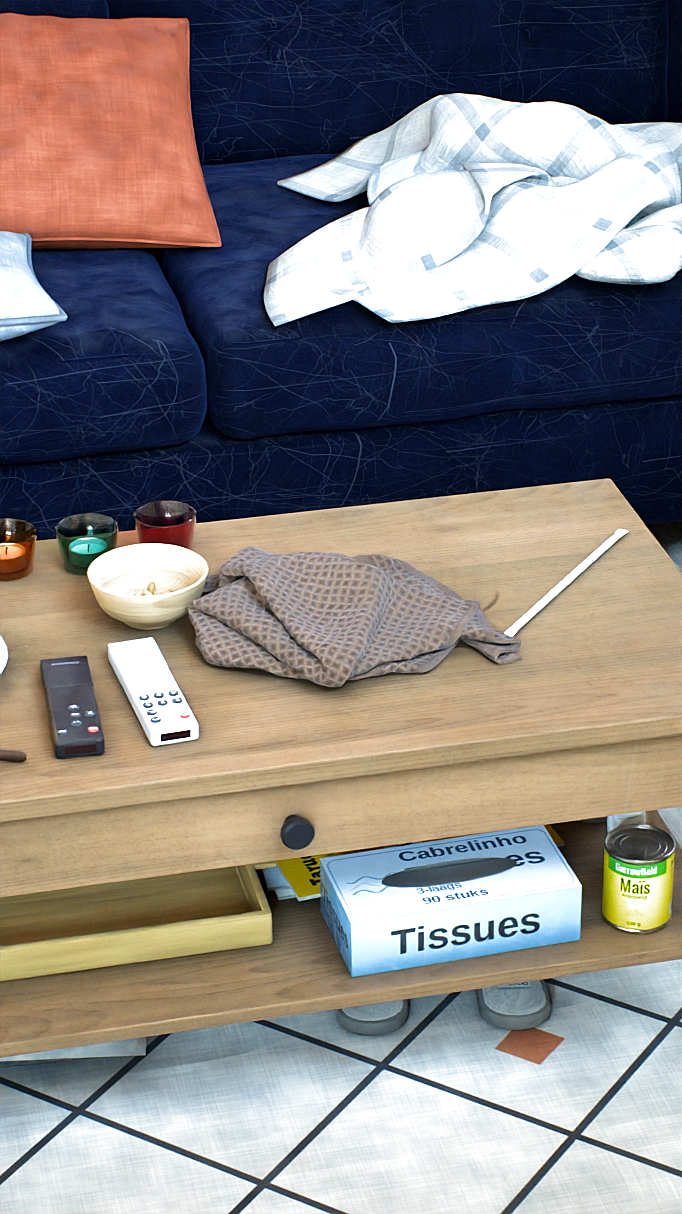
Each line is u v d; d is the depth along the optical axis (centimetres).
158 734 252.8
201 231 360.0
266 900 273.1
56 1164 268.4
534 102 368.9
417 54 392.3
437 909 266.8
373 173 366.1
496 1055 282.8
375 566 269.9
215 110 388.5
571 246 343.4
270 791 252.7
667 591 279.2
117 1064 282.1
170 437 340.7
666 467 359.6
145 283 351.5
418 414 346.3
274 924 275.7
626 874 270.9
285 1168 267.5
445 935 268.4
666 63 403.5
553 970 269.5
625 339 347.3
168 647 270.0
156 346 336.5
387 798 255.8
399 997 266.8
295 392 340.8
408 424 349.9
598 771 259.7
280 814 254.0
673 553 382.1
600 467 357.4
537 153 364.8
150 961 270.4
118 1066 281.8
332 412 342.9
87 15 381.4
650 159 350.5
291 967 269.3
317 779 251.8
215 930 270.5
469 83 395.3
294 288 344.9
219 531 292.0
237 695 261.6
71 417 335.5
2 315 328.9
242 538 290.5
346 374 341.1
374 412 344.6
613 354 347.7
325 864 273.8
